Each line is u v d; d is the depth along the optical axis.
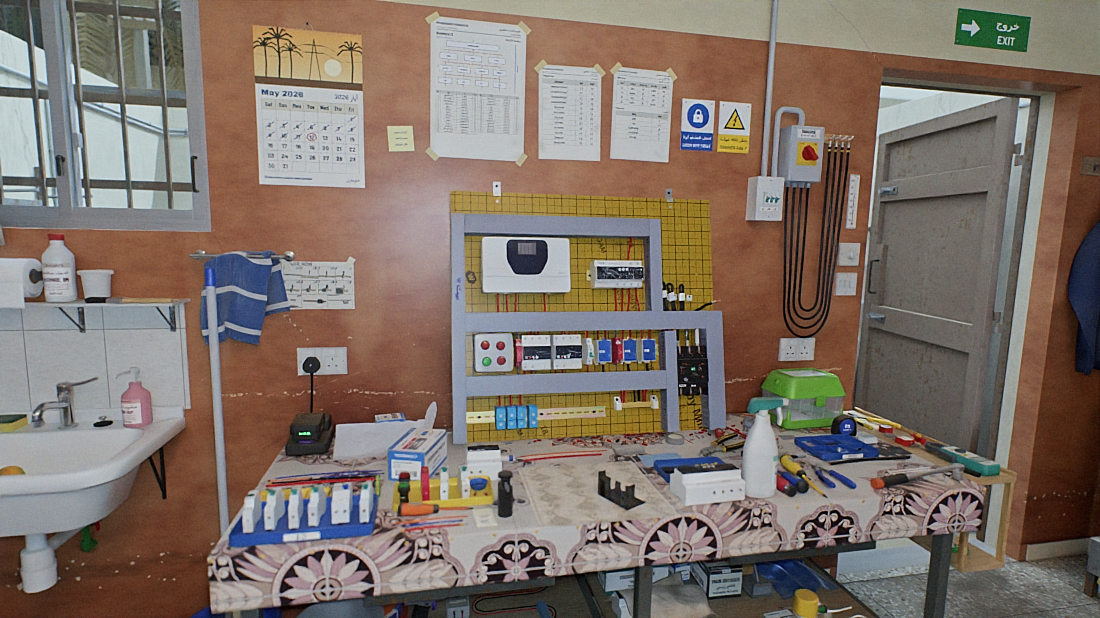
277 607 1.769
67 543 1.725
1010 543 2.596
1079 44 2.268
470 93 1.801
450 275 1.863
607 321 1.837
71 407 1.617
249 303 1.673
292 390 1.805
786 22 1.995
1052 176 2.410
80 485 1.326
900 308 3.367
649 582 1.404
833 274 2.124
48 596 1.733
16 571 1.706
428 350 1.880
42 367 1.647
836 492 1.488
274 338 1.774
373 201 1.783
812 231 2.125
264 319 1.760
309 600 1.189
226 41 1.641
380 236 1.801
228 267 1.633
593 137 1.902
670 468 1.587
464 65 1.786
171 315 1.700
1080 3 2.244
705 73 1.957
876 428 2.010
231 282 1.651
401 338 1.856
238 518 1.290
